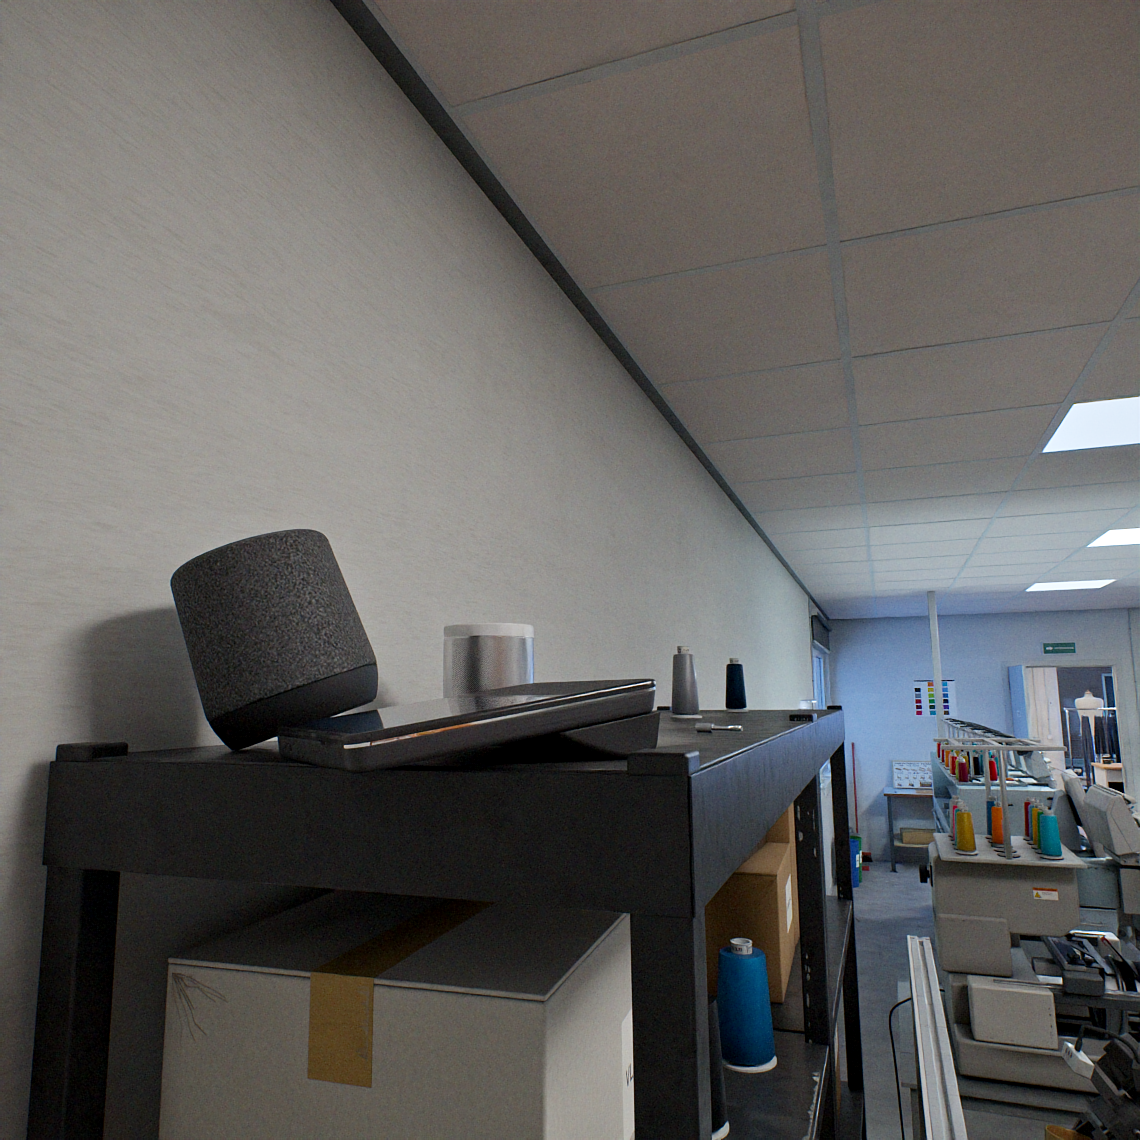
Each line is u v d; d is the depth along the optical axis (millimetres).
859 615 9454
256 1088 599
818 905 1221
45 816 632
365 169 1101
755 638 4245
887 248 1641
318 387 978
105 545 695
